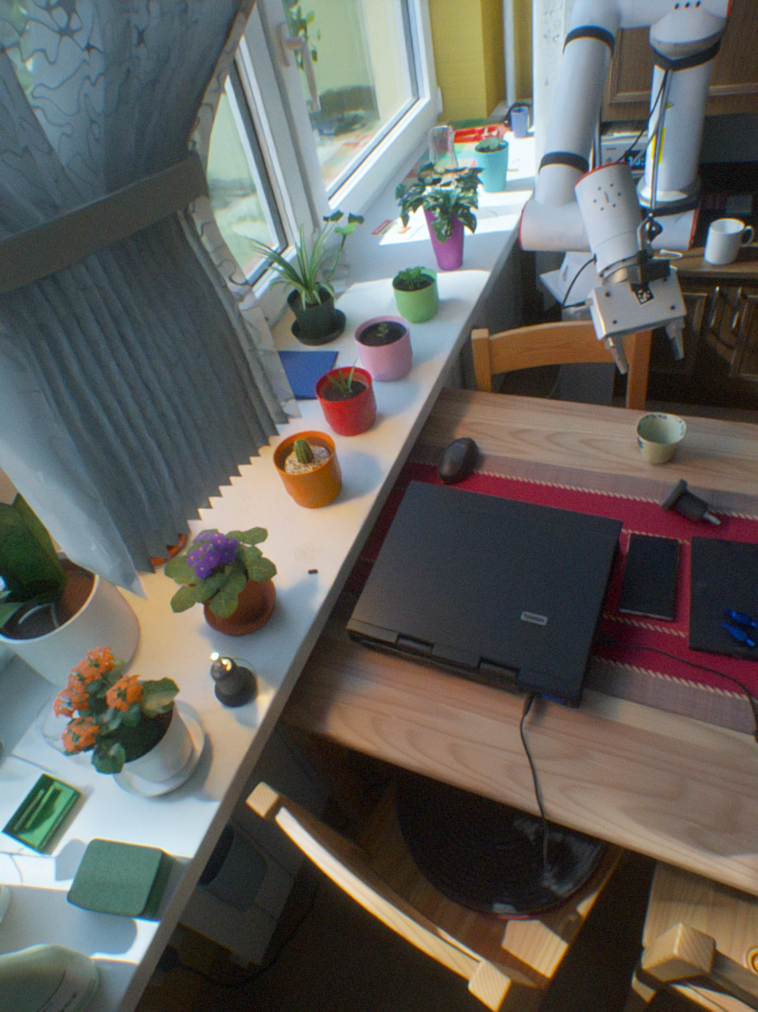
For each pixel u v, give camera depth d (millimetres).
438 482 1179
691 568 958
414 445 1253
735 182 2127
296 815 783
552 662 868
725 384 2122
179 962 1181
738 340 1993
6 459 418
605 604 957
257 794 765
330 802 1587
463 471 1162
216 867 1069
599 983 1268
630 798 782
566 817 782
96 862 734
